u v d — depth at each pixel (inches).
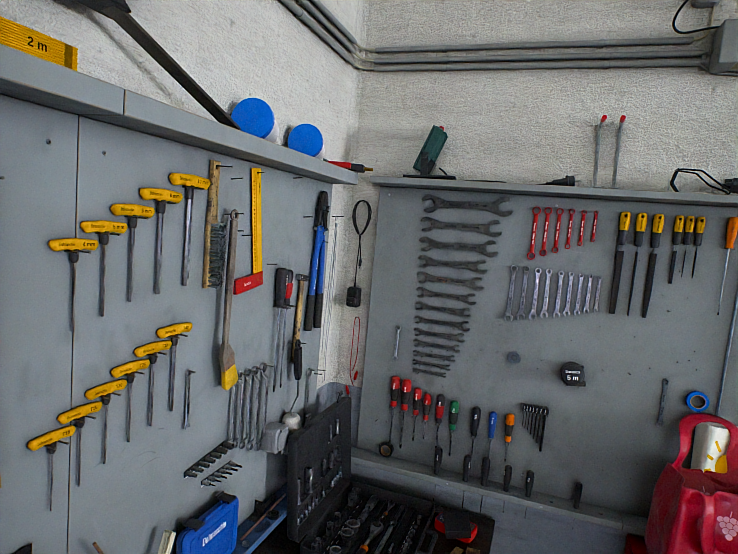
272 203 53.97
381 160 73.90
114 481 37.48
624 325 63.59
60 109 29.90
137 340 37.97
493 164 68.70
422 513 70.47
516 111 67.20
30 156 28.60
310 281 64.23
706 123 60.30
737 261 59.12
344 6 67.89
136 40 33.64
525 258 66.97
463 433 71.45
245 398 53.50
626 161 63.34
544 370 67.19
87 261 33.00
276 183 54.26
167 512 43.65
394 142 73.09
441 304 71.17
